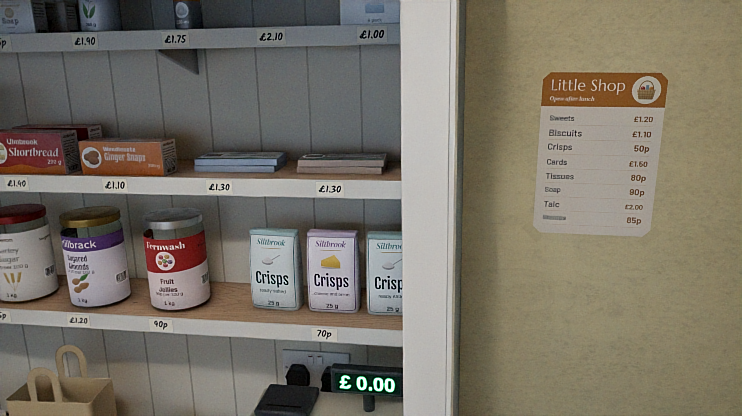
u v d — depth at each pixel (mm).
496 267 1204
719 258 1130
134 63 1203
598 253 1164
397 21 944
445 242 656
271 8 1133
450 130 625
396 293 1101
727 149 1079
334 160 1058
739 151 1077
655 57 1061
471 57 1111
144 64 1201
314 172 1070
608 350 1210
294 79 1160
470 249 1203
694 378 1196
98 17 1016
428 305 678
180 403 1393
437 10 598
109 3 1021
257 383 1346
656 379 1209
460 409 1297
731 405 1197
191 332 1115
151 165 1071
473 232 1193
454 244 698
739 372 1178
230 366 1346
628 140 1102
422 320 684
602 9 1055
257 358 1330
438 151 633
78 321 1149
